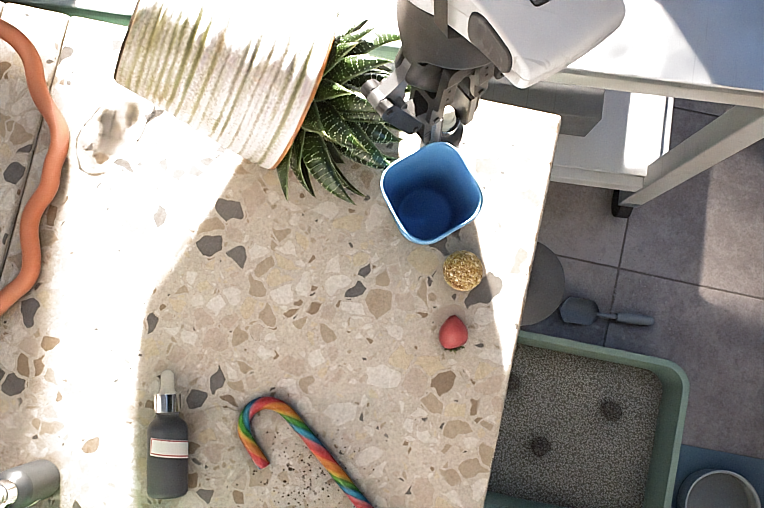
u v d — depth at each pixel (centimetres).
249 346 63.7
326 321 63.7
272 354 63.6
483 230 64.1
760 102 84.0
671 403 135.9
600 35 36.9
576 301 145.5
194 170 65.3
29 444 63.4
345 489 61.3
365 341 63.5
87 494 62.9
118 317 64.2
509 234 64.0
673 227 147.7
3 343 64.3
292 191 64.9
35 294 64.6
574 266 147.5
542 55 36.1
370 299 63.8
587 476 139.4
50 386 63.8
